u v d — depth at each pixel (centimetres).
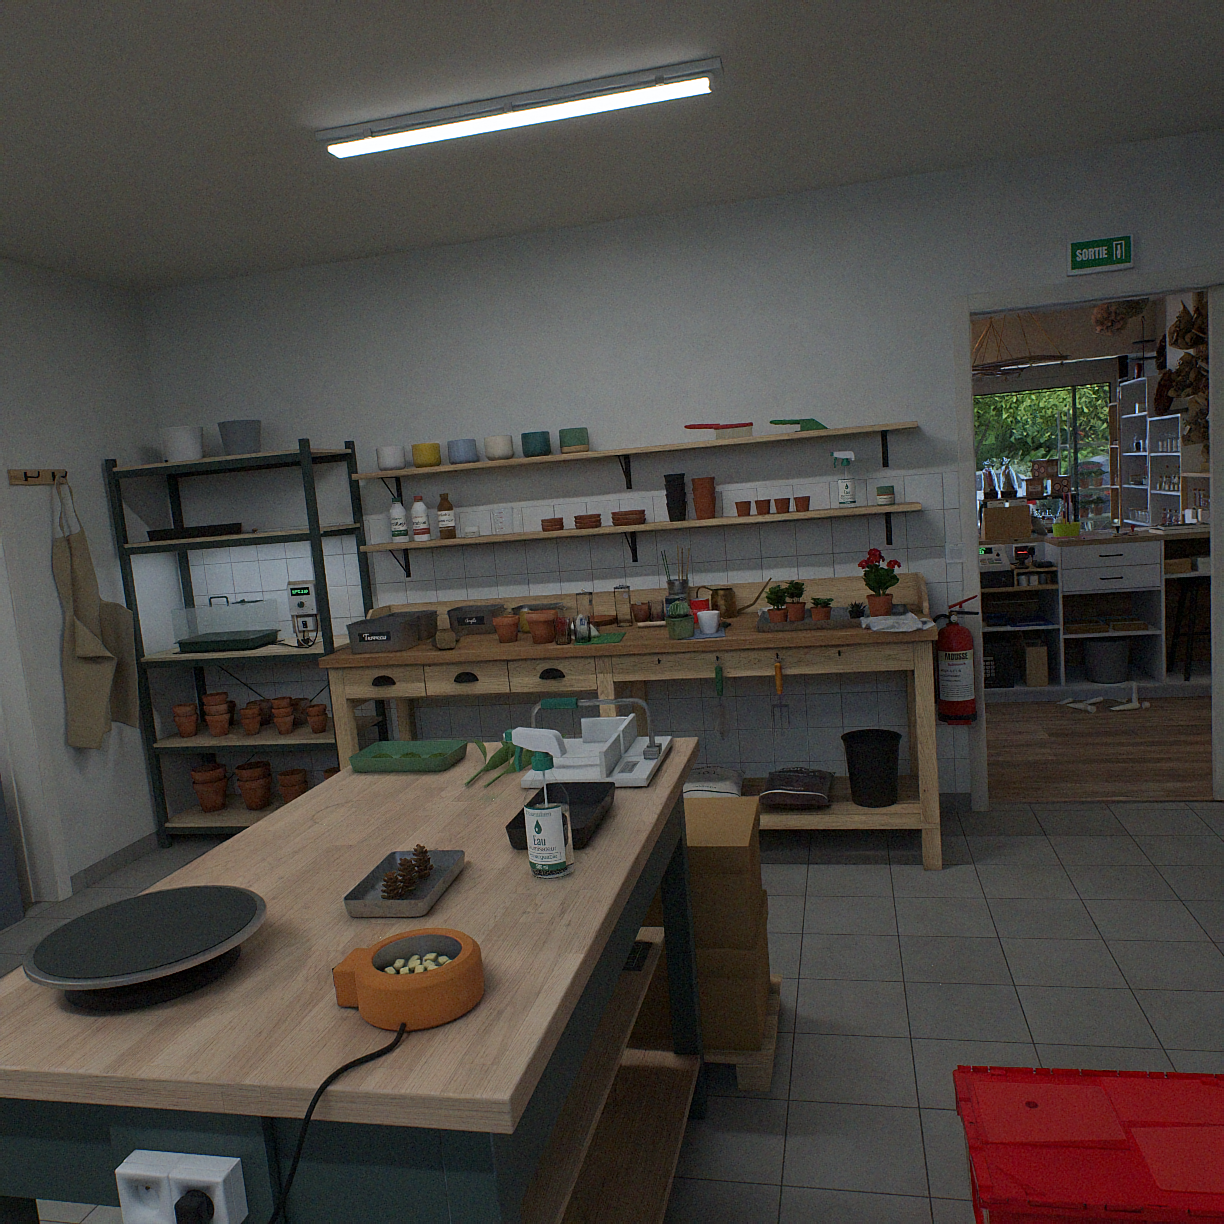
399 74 264.8
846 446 420.6
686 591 430.6
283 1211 114.5
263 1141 111.7
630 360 435.9
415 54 253.8
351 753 419.6
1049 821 410.4
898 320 409.0
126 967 124.7
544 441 434.1
